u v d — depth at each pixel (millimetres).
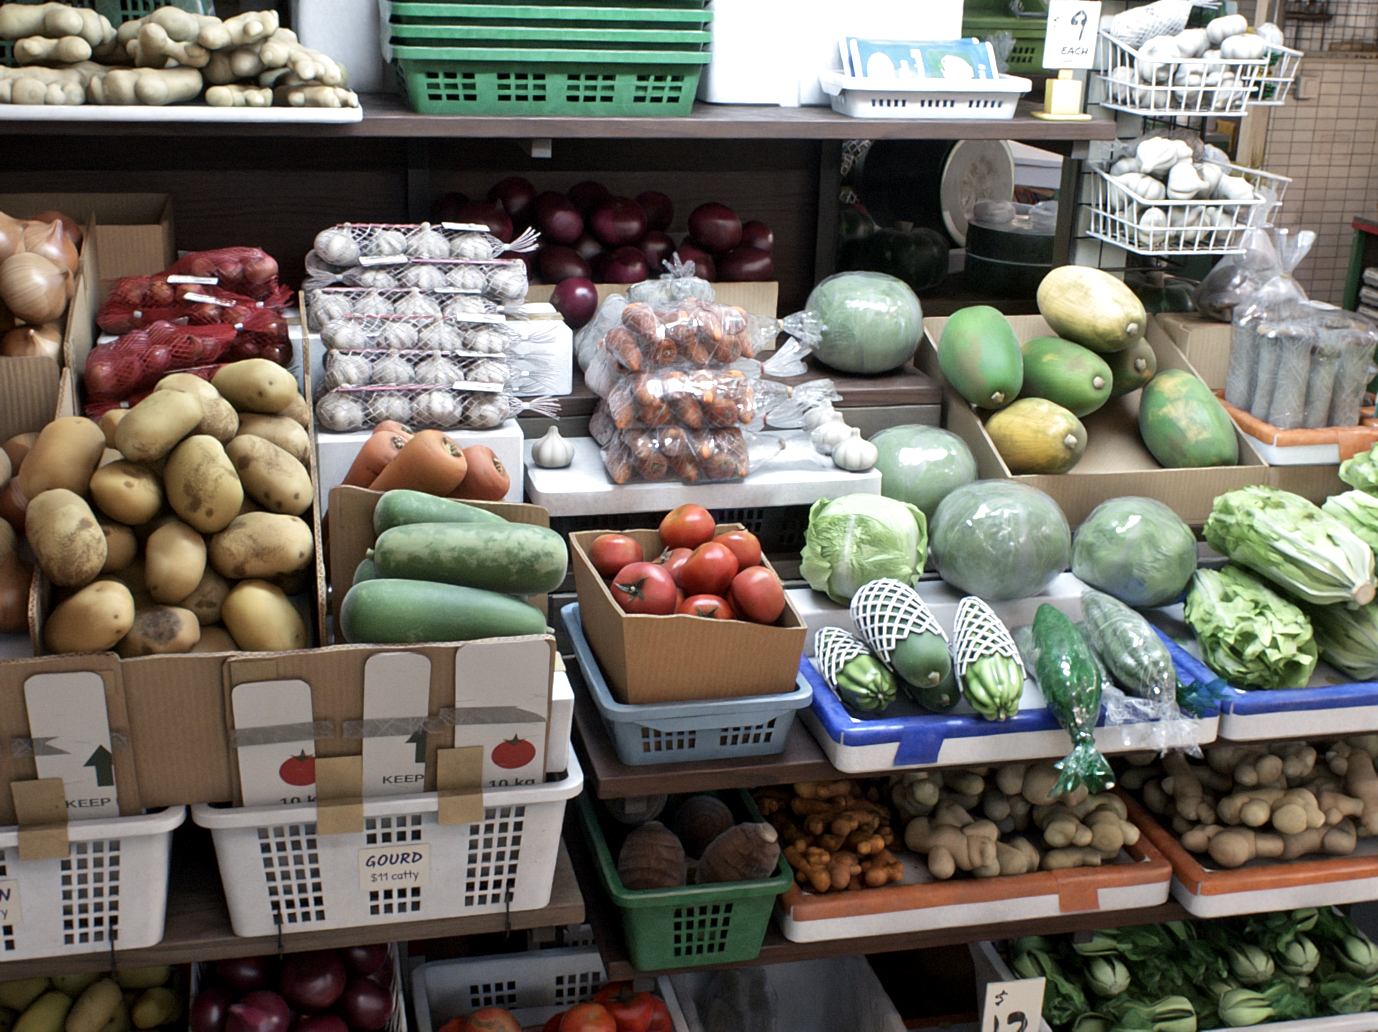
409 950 2595
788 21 2301
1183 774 2101
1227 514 2076
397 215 2557
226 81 2036
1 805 1602
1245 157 7358
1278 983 2036
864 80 2198
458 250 2146
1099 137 2281
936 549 2017
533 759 1703
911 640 1788
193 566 1561
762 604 1745
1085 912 1983
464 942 2795
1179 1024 1980
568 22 2097
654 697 1753
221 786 1651
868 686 1804
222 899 1789
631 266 2360
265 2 4985
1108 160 2404
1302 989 2091
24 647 1625
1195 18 2475
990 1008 1924
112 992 1879
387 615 1572
